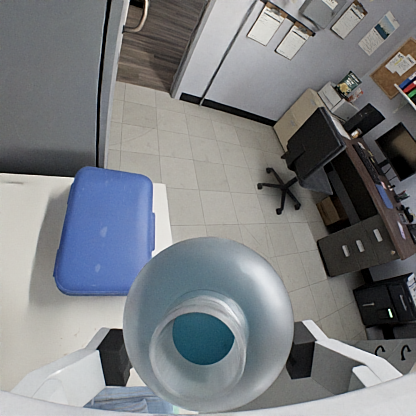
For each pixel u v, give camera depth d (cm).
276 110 251.2
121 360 6.7
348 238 168.3
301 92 229.8
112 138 151.6
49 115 28.3
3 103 24.0
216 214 162.1
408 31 162.8
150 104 188.8
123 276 27.1
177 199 152.5
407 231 152.9
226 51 172.9
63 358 5.8
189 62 176.7
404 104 178.3
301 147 153.4
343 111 206.2
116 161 144.1
